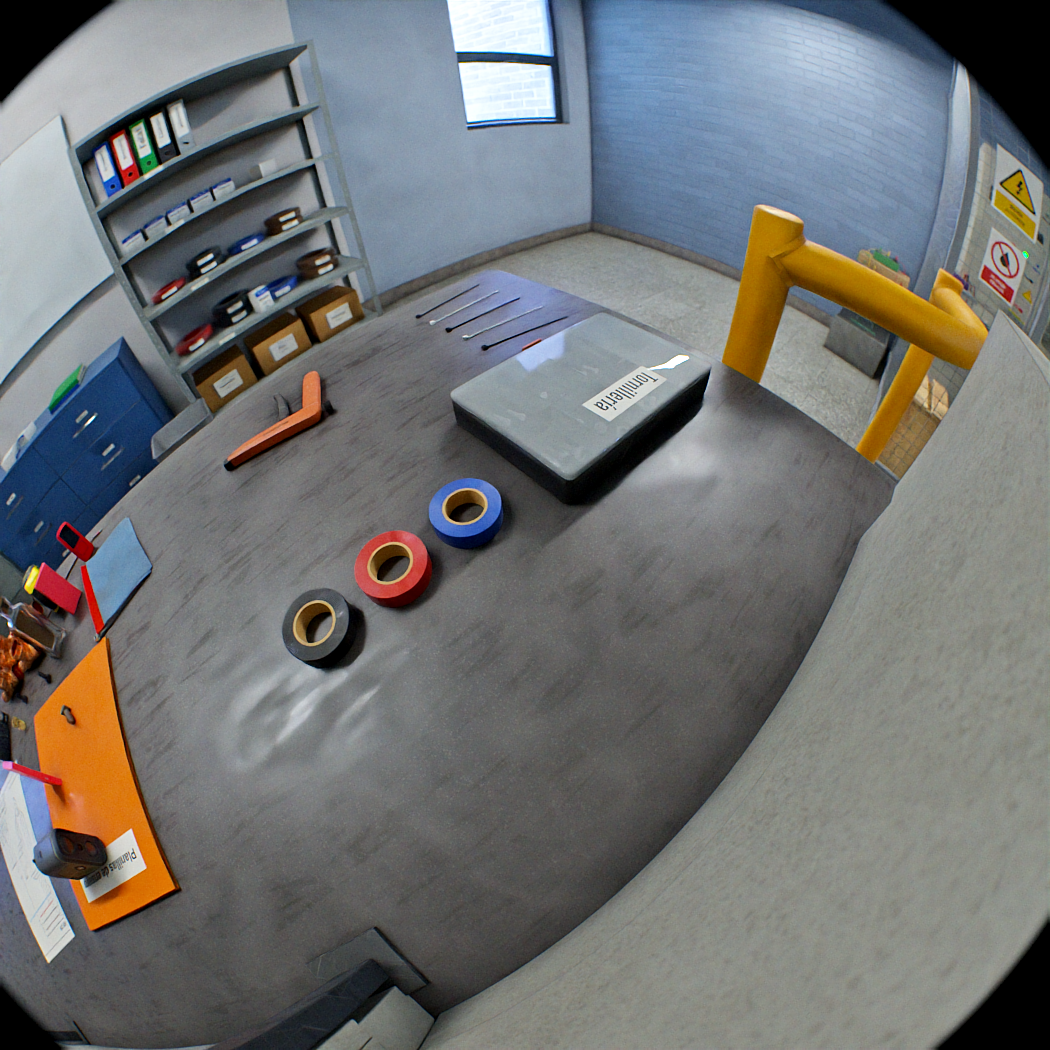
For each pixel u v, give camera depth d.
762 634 0.305
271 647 0.342
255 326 2.009
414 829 0.254
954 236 0.433
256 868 0.232
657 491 0.394
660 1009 0.067
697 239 2.512
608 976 0.109
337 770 0.281
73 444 1.173
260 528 0.421
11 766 0.172
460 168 2.084
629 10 1.037
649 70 1.503
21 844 0.173
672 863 0.193
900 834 0.054
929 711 0.079
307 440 0.492
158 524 0.451
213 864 0.230
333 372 0.576
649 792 0.254
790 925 0.064
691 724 0.276
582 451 0.410
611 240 3.018
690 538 0.362
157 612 0.374
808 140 1.206
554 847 0.240
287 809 0.263
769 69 0.918
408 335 0.608
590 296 2.336
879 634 0.159
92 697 0.310
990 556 0.079
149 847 0.224
